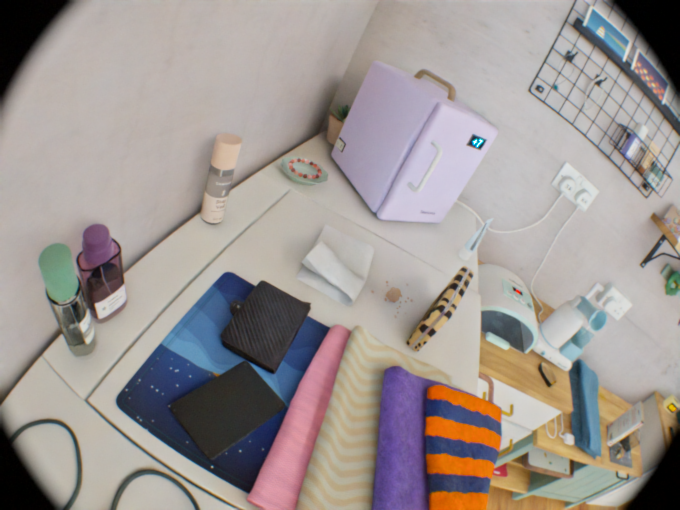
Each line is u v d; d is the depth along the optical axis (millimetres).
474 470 301
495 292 726
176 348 325
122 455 219
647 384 1001
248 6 313
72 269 204
